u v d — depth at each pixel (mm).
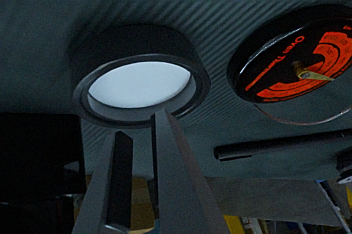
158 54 81
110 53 81
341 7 103
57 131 119
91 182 68
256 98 139
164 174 56
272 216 536
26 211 99
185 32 99
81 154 117
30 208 100
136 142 172
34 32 85
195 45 106
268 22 104
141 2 84
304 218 494
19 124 115
